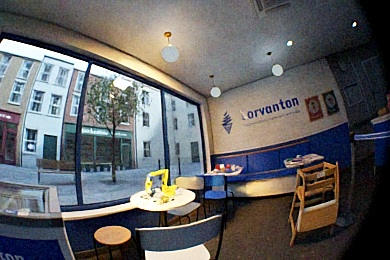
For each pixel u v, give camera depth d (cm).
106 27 129.9
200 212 190.4
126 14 117.1
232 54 186.4
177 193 112.2
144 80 209.2
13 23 57.3
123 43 160.9
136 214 127.9
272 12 90.0
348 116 76.0
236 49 173.8
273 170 200.9
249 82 274.1
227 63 210.8
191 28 142.4
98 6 99.3
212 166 292.2
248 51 174.3
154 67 220.5
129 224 117.0
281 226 75.9
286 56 165.1
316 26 73.4
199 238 44.0
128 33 145.2
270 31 123.9
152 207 83.0
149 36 153.9
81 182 108.4
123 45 164.6
